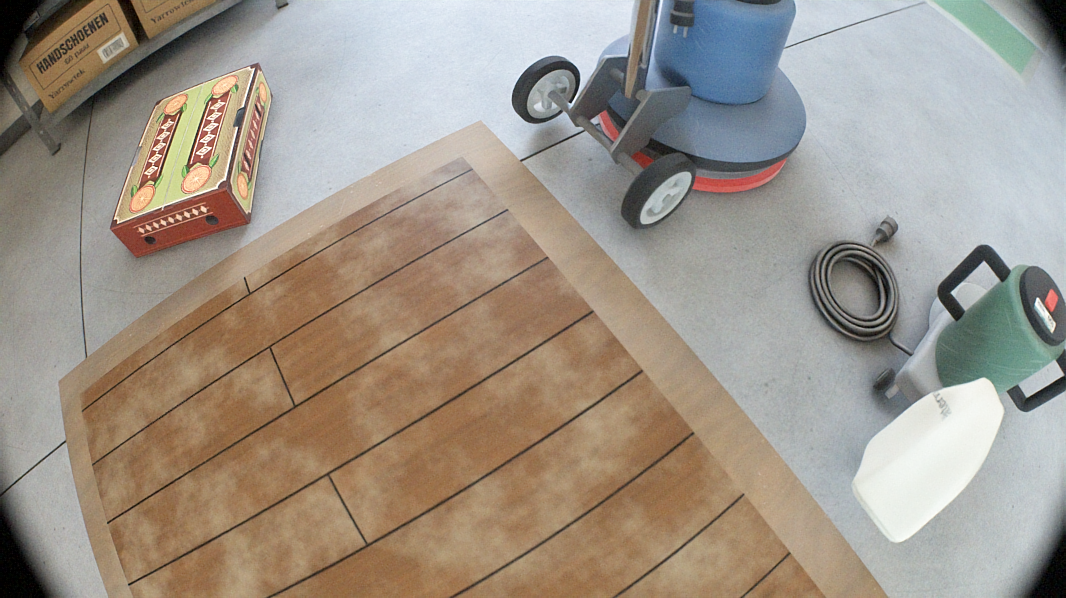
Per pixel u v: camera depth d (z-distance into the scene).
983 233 0.863
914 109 1.070
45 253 0.843
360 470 0.627
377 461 0.634
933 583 0.523
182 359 0.698
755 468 0.635
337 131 0.973
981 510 0.570
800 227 0.852
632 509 0.605
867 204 0.886
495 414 0.670
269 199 0.887
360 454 0.638
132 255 0.830
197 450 0.626
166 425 0.641
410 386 0.688
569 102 0.939
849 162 0.944
